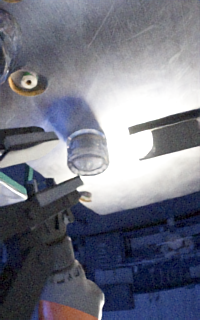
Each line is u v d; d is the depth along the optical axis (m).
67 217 0.444
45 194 0.097
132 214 4.158
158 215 4.428
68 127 0.579
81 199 0.982
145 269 4.735
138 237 5.201
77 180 0.118
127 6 0.325
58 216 0.412
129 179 0.874
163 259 4.122
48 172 0.768
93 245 4.986
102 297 0.440
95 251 4.892
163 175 0.876
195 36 0.378
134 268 4.651
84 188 0.905
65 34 0.360
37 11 0.316
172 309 4.081
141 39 0.382
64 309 0.341
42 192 0.096
